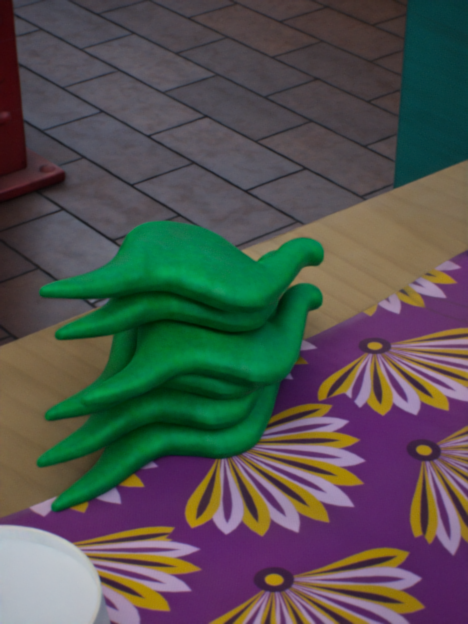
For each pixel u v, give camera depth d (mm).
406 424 522
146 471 500
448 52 766
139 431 501
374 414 527
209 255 477
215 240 488
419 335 568
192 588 453
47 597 385
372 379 544
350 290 597
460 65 763
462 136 781
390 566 462
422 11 769
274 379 485
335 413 527
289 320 509
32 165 2333
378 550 468
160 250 472
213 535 473
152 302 473
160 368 467
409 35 783
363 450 510
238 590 453
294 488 493
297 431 518
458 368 551
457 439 515
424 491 492
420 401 534
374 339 566
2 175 2301
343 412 528
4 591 388
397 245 627
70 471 501
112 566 461
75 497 482
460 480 497
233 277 470
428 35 772
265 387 525
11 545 402
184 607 447
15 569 394
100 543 470
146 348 473
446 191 667
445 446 512
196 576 458
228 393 491
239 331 484
